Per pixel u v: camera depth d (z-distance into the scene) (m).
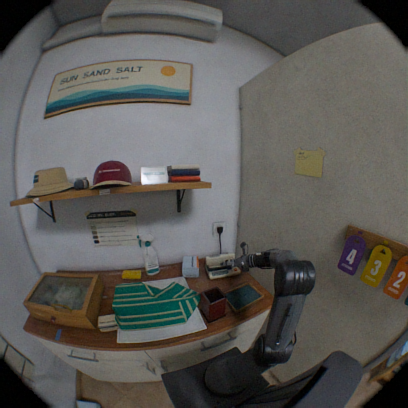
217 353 0.521
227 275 0.720
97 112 0.504
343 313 0.257
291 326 0.215
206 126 0.747
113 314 0.383
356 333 0.166
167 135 0.682
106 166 0.414
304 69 0.318
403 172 0.112
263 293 0.582
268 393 0.103
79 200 0.568
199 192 0.820
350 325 0.207
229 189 0.890
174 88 0.611
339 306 0.285
